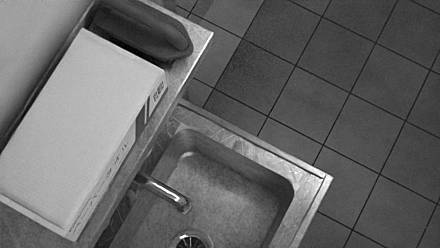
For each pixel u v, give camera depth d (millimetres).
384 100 2165
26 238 840
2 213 849
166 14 885
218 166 1445
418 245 2041
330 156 2116
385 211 2069
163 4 1194
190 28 916
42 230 843
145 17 840
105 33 914
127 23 881
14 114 837
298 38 2222
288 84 2179
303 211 1269
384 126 2142
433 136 2133
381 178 2097
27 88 836
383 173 2101
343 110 2156
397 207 2073
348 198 2080
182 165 1446
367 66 2196
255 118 2149
